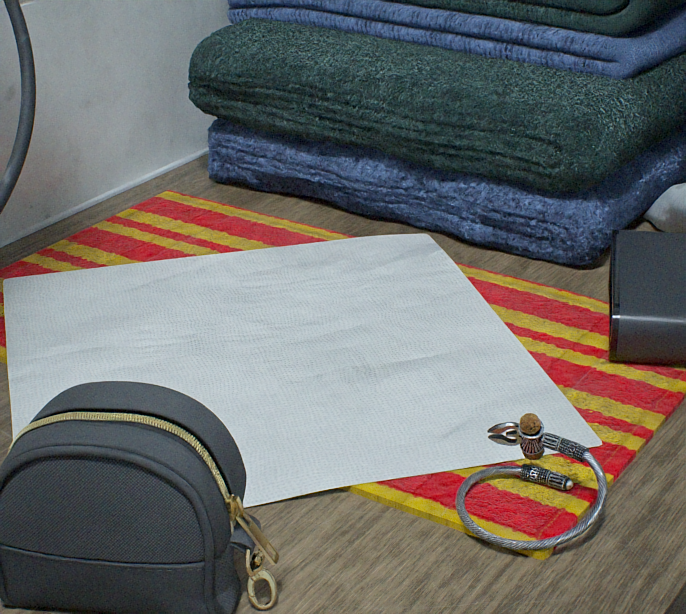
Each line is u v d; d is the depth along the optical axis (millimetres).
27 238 917
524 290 812
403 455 642
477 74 861
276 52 921
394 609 544
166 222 927
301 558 577
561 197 835
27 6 878
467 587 556
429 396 693
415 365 725
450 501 607
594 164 803
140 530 513
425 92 851
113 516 511
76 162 955
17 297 816
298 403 690
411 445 650
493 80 852
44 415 532
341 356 736
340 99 893
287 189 975
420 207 904
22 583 537
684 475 629
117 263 863
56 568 529
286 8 990
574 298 800
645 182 889
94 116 959
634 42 845
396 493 614
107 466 503
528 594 550
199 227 917
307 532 594
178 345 753
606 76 853
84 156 960
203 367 728
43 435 514
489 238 869
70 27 917
